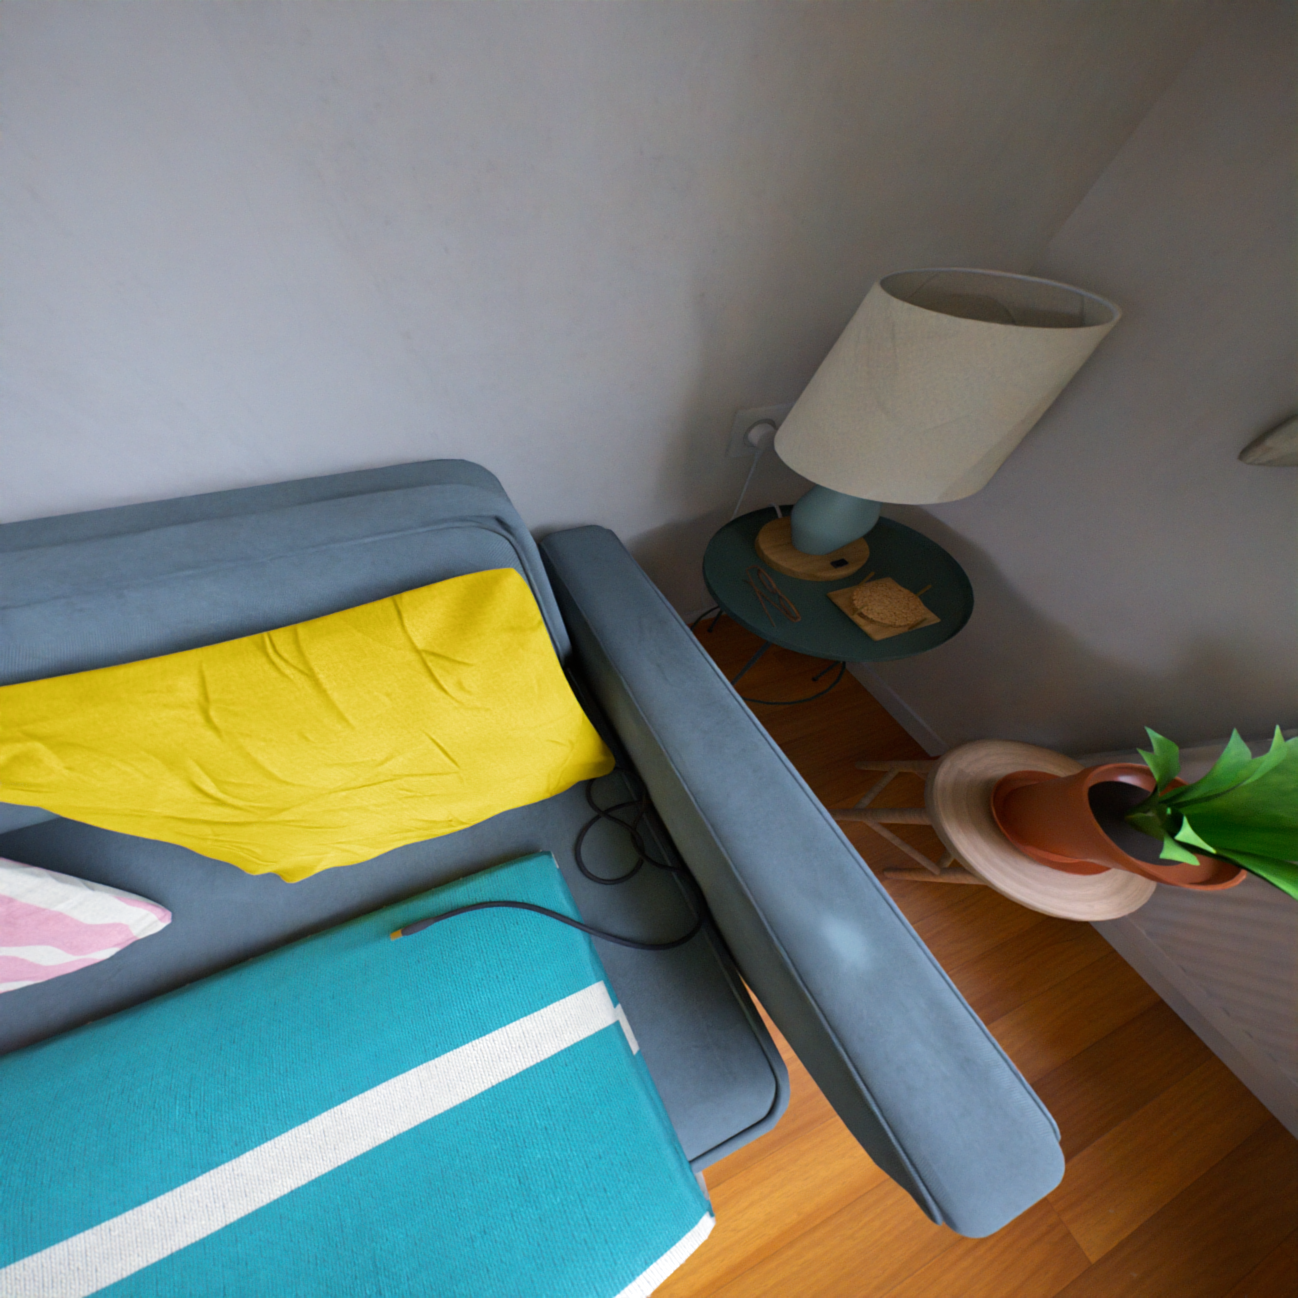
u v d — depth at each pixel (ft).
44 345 0.987
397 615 0.946
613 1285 1.001
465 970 1.282
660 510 2.317
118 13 0.678
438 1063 1.181
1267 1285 1.885
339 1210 1.049
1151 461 1.608
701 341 1.503
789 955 1.065
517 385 1.433
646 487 2.110
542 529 2.143
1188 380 1.450
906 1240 1.925
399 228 1.001
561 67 0.866
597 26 0.835
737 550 2.250
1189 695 1.803
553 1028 1.257
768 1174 2.027
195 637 0.994
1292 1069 1.878
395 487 1.300
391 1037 1.192
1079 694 2.186
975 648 2.595
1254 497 1.434
